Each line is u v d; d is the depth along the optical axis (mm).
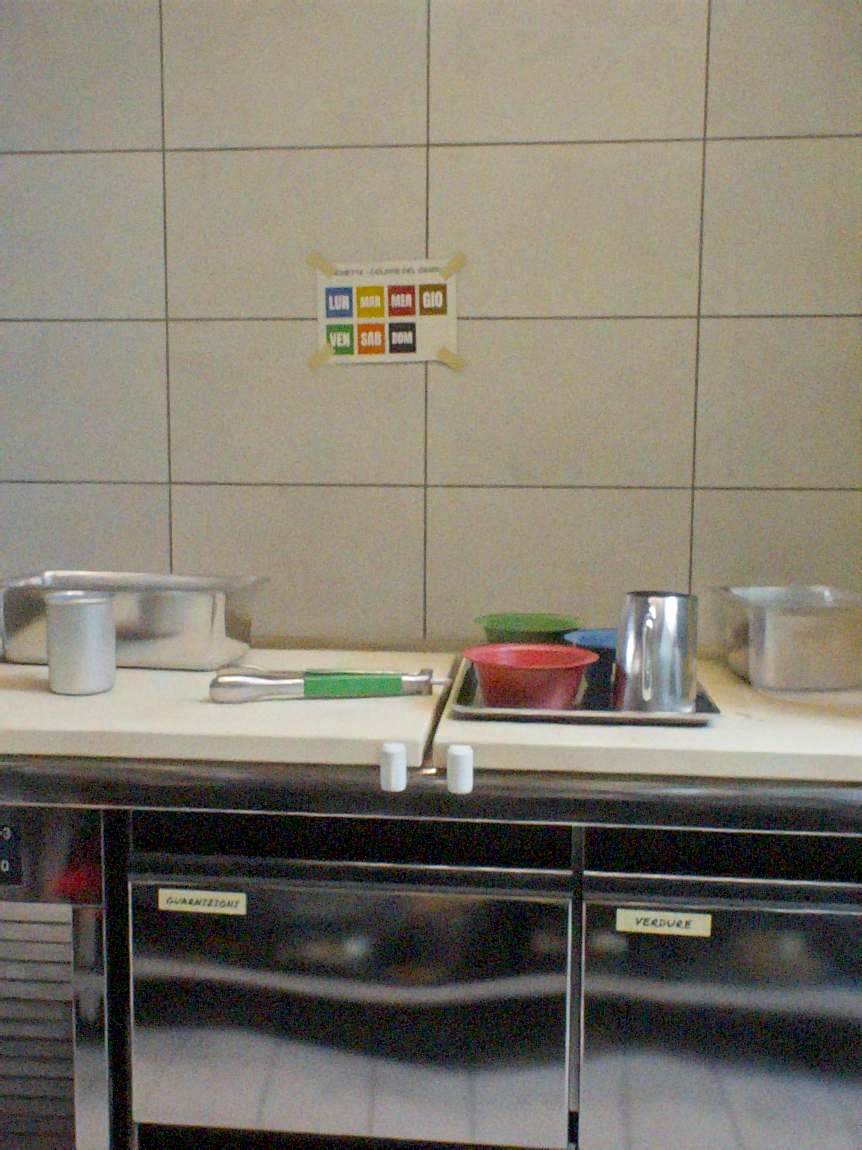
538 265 1693
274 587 1783
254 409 1757
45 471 1800
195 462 1774
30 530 1812
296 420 1752
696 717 1083
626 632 1125
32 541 1814
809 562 1698
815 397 1673
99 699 1203
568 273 1689
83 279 1762
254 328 1744
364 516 1757
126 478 1788
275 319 1741
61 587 1344
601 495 1718
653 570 1722
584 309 1692
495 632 1368
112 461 1787
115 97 1728
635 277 1680
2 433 1800
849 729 1092
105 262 1756
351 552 1765
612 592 1732
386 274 1713
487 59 1670
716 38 1636
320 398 1745
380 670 1242
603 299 1688
